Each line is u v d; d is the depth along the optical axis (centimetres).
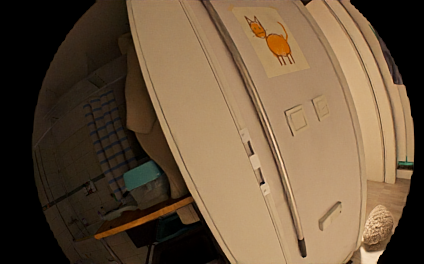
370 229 64.7
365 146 122.5
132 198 62.8
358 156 59.8
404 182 74.0
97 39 127.1
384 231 52.1
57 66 101.5
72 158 179.6
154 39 30.1
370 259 48.7
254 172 36.8
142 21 28.9
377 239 54.6
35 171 91.3
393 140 84.2
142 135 53.9
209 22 41.1
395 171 87.2
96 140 136.3
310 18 51.3
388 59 56.2
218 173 34.5
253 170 36.8
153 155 49.5
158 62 30.7
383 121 91.9
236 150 35.5
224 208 34.9
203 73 33.4
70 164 178.1
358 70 98.0
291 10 50.2
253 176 36.6
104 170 139.2
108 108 139.8
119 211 46.9
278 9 47.7
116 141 141.1
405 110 64.4
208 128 33.8
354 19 72.6
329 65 54.7
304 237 51.6
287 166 48.1
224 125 34.7
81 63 144.9
